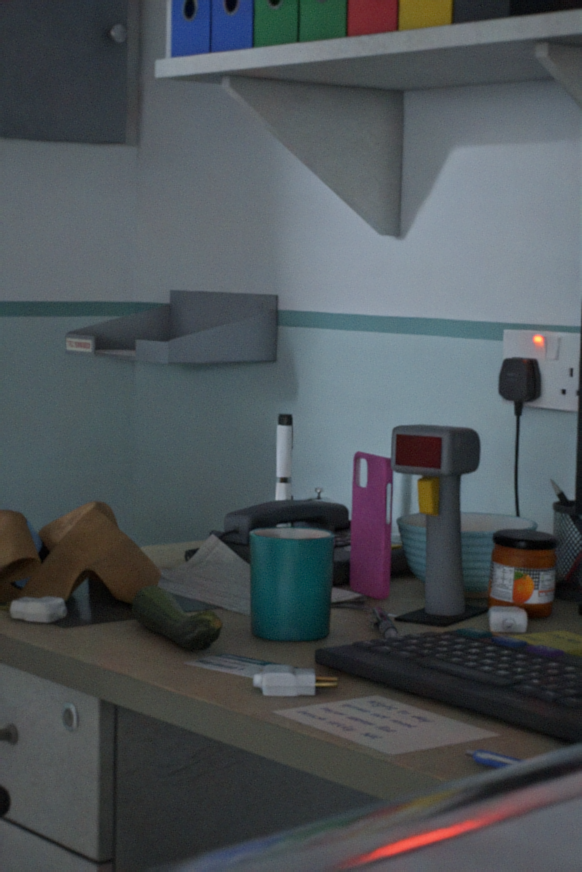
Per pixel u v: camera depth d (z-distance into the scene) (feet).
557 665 5.105
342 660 5.216
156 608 5.696
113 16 8.786
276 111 7.258
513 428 7.267
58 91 8.636
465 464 5.950
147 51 9.068
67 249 8.973
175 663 5.342
